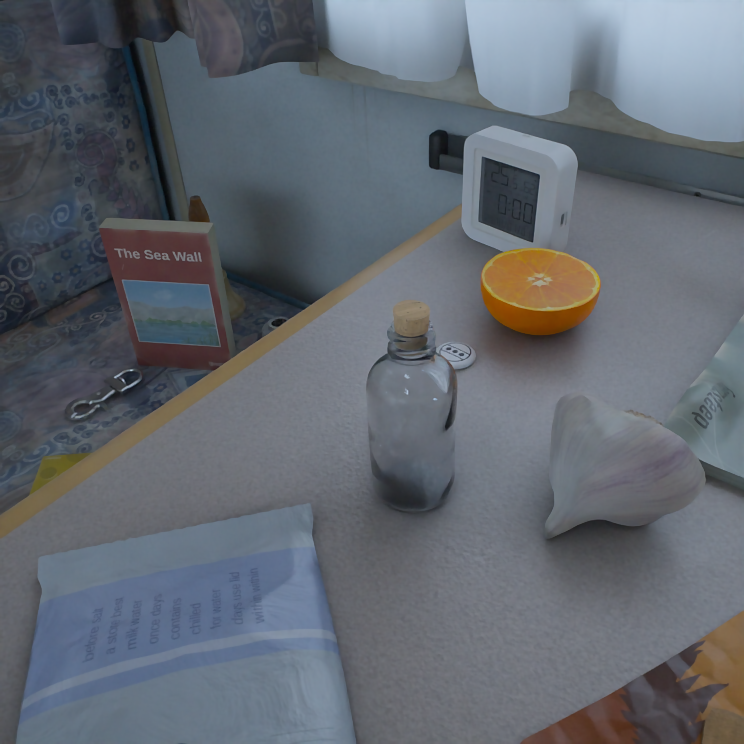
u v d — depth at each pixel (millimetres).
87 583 305
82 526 338
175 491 353
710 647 277
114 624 280
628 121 584
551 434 338
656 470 289
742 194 587
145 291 801
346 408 397
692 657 274
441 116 725
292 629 276
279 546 317
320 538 327
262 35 675
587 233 547
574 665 274
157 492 353
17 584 314
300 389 412
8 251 904
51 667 269
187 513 342
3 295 916
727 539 318
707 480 345
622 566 309
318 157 860
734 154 548
